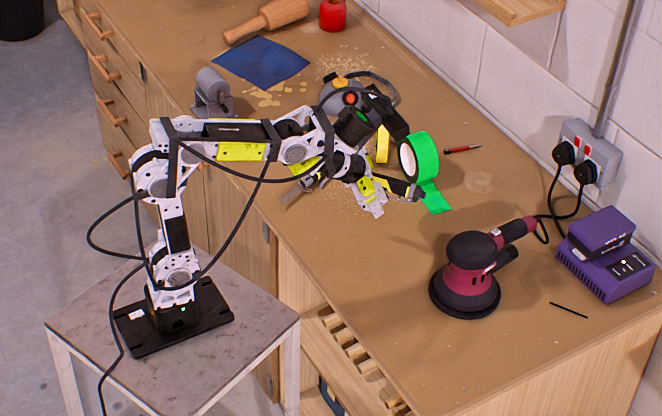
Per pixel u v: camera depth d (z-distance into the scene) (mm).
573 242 2001
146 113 2885
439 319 1965
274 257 2363
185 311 1867
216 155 1645
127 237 3352
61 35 4237
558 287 2038
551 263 2088
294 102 2479
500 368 1879
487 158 2337
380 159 2266
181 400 1784
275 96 2496
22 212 3428
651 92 1937
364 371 2360
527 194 2247
